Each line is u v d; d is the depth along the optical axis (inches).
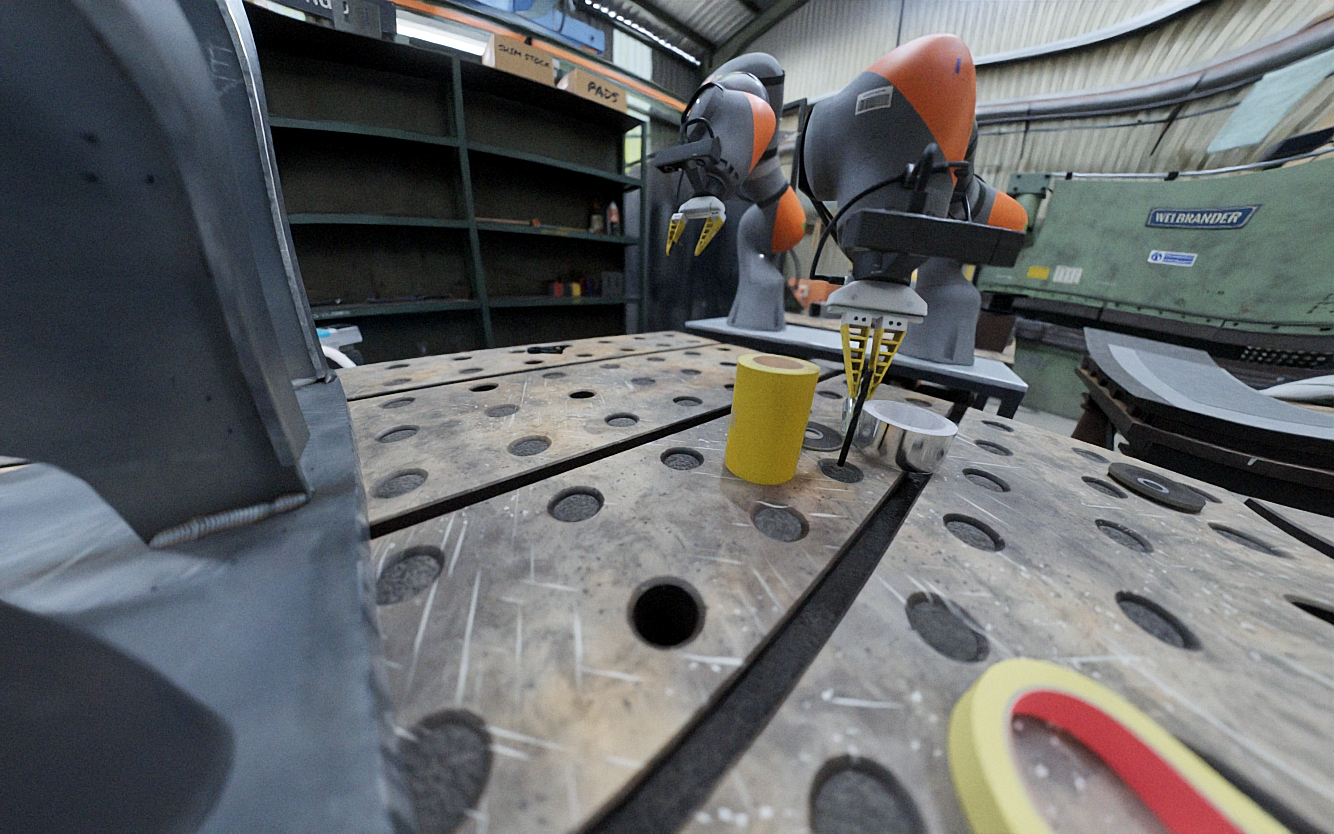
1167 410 30.08
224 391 6.46
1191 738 4.53
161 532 6.16
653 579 8.16
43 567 5.39
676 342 38.26
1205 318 79.92
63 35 3.93
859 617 7.30
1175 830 3.60
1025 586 8.02
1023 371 123.52
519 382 21.93
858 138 10.36
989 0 136.45
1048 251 108.38
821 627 8.52
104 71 4.10
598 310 86.25
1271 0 91.89
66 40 3.94
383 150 47.41
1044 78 133.00
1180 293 82.87
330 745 3.75
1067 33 120.65
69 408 4.81
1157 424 30.95
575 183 70.49
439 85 48.52
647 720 5.32
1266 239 68.69
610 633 6.76
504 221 59.11
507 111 56.79
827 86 216.63
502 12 165.54
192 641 4.52
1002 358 45.77
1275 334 71.17
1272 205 67.22
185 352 5.74
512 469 12.27
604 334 90.12
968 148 18.96
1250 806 3.39
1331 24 81.76
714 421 17.47
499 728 5.01
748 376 11.06
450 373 23.21
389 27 40.98
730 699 6.86
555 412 17.50
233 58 12.90
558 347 31.35
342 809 3.18
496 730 4.97
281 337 16.39
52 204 4.17
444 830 3.80
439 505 10.40
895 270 10.64
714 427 16.77
